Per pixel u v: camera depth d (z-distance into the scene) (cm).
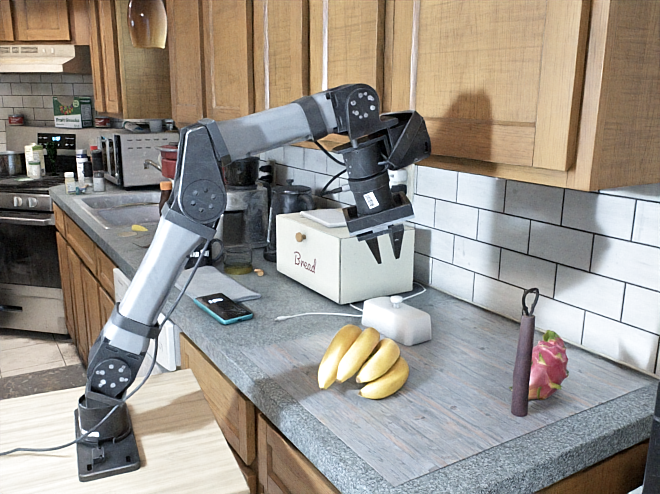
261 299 151.1
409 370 112.4
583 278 121.5
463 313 142.1
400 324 124.1
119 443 83.6
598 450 91.8
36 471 78.9
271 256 184.0
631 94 85.2
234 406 123.5
